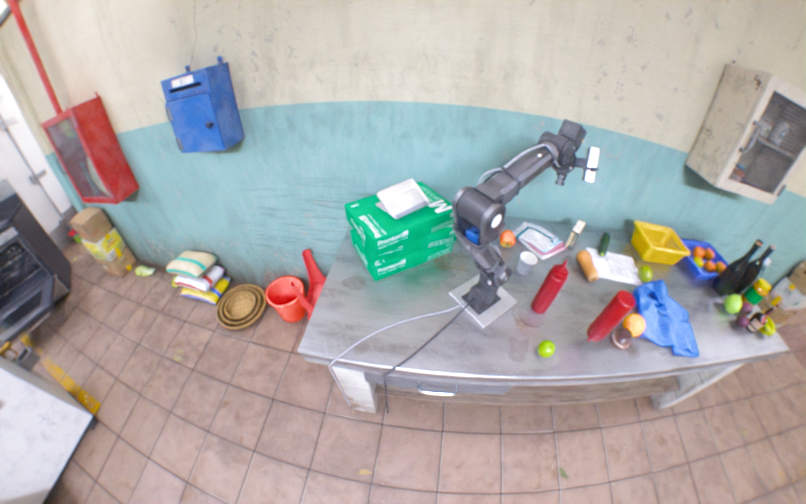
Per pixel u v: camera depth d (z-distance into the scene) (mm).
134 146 1147
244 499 813
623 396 928
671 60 561
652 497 666
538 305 716
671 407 987
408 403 1240
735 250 950
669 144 752
